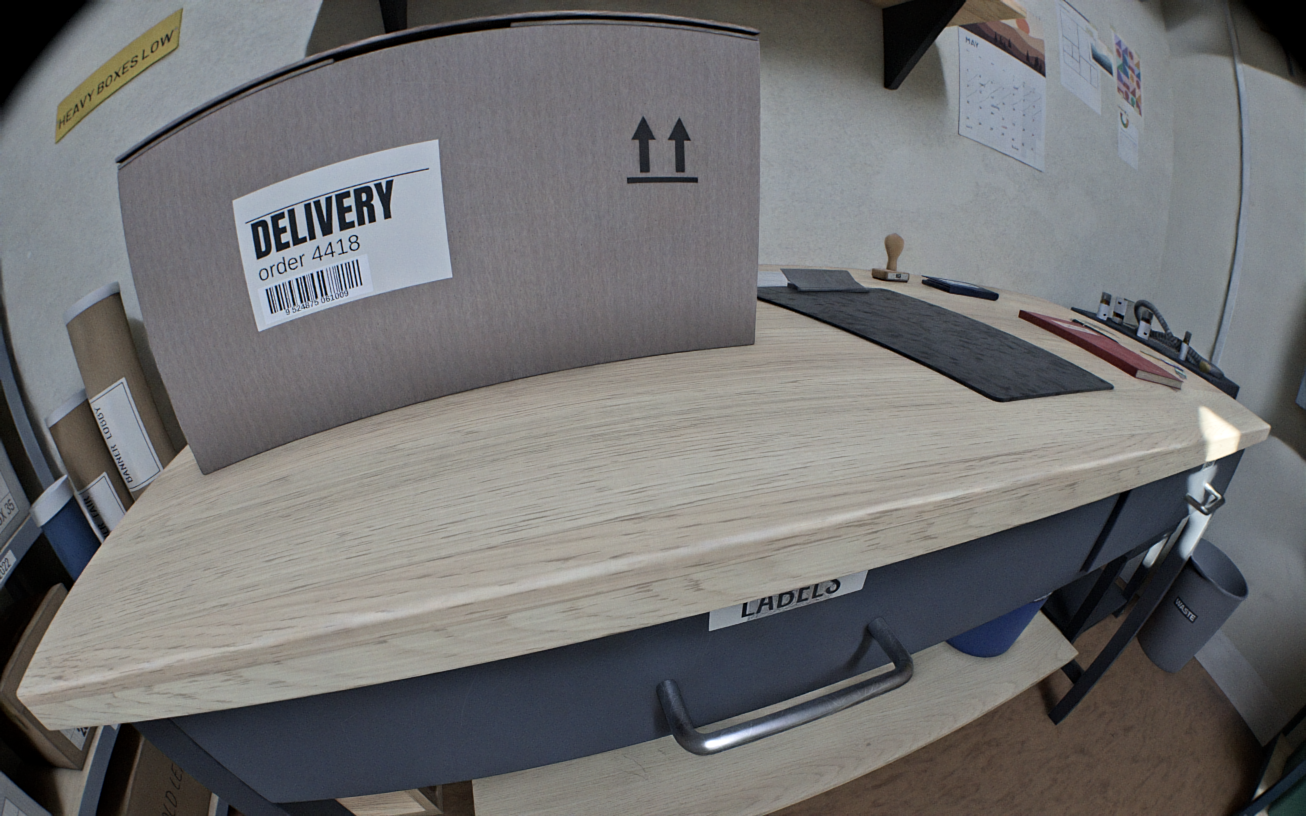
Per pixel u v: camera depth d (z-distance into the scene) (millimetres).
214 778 183
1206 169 462
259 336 177
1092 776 825
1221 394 426
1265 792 461
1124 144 552
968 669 910
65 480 313
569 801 745
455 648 134
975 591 271
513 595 128
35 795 270
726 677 237
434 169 166
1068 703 912
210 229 129
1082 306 883
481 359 238
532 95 158
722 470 169
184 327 151
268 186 133
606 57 153
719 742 198
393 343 213
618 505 154
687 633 205
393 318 206
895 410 213
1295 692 566
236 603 121
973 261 748
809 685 271
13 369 241
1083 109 499
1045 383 264
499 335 234
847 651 260
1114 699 976
